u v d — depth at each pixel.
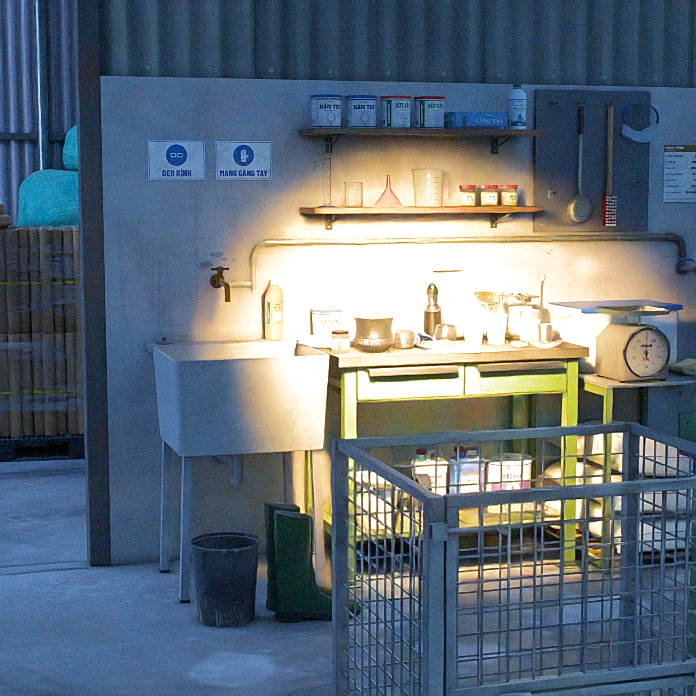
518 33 5.824
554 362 5.269
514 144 5.779
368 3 5.633
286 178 5.513
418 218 5.692
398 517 5.434
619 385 5.248
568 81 5.920
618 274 5.983
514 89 5.626
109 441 5.420
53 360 7.596
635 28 5.966
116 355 5.392
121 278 5.366
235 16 5.461
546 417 5.956
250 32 5.506
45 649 4.483
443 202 5.716
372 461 2.775
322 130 5.306
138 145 5.330
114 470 5.438
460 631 4.654
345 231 5.607
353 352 5.165
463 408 5.840
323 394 5.020
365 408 5.713
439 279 5.747
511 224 5.814
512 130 5.532
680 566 5.438
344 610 3.041
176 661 4.367
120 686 4.151
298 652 4.449
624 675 2.609
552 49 5.863
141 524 5.492
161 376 5.131
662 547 2.610
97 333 5.360
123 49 5.360
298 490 5.667
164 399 5.115
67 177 12.005
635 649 2.617
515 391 5.271
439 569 2.473
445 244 5.738
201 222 5.433
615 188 5.913
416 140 5.653
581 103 5.793
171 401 4.969
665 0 6.016
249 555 4.697
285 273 5.553
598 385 5.296
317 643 4.536
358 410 5.705
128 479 5.458
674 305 5.648
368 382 5.096
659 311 5.289
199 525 5.562
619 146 5.897
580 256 5.922
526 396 5.918
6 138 12.946
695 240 6.074
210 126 5.403
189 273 5.441
